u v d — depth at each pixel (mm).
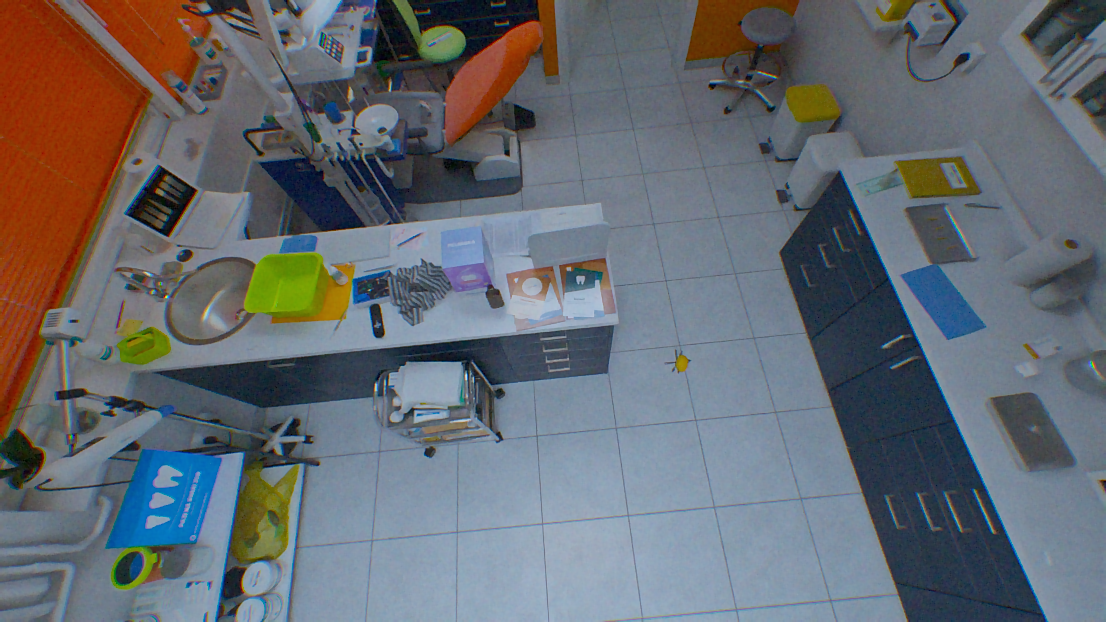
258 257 1994
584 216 1960
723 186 3137
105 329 1914
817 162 2658
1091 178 1595
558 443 2459
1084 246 1570
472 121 2605
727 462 2371
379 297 1840
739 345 2640
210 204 2119
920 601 1870
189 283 1972
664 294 2807
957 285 1759
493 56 2576
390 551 2277
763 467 2351
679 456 2397
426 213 3176
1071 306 1674
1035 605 1381
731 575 2155
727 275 2840
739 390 2529
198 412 2160
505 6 3375
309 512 2377
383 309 1850
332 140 2123
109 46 2070
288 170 2384
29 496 1635
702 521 2260
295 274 1935
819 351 2435
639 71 3677
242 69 2732
